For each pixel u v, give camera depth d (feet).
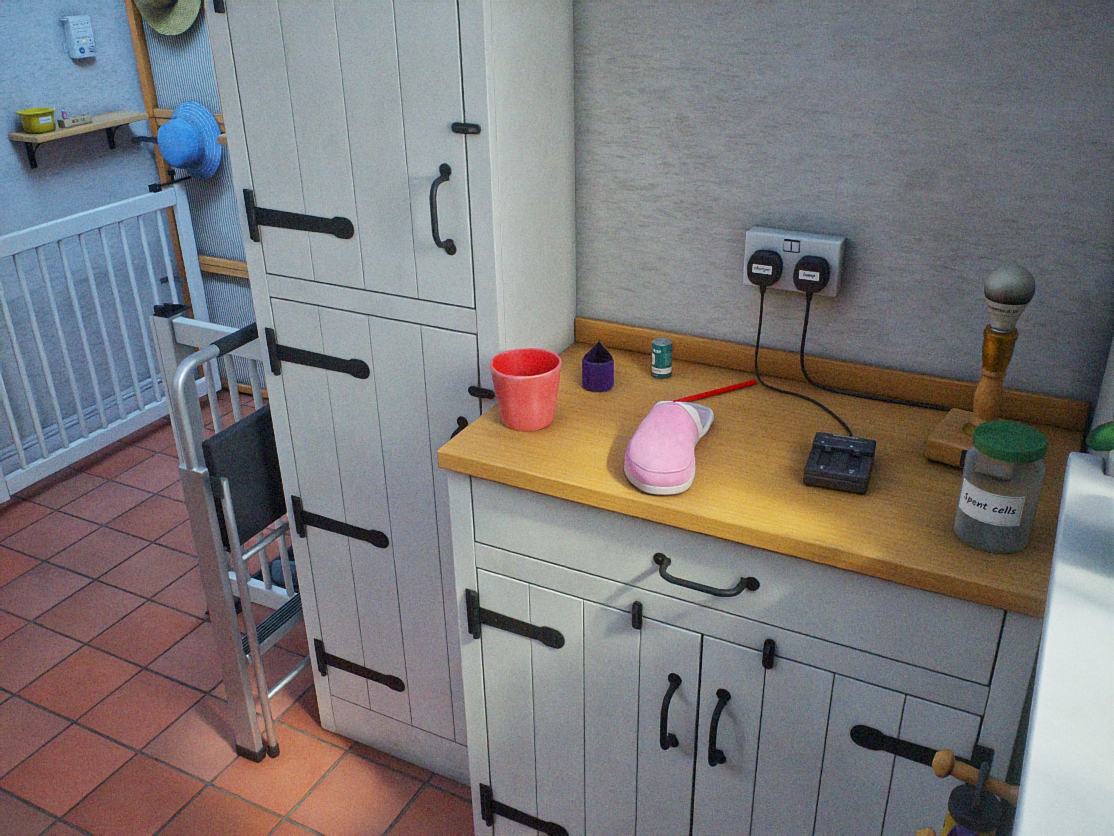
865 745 4.424
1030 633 3.861
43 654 8.092
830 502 4.313
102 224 10.267
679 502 4.336
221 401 12.225
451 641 6.268
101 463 10.897
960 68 4.488
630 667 4.892
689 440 4.523
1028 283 4.192
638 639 4.795
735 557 4.346
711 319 5.545
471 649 5.368
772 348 5.435
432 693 6.562
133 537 9.589
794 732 4.589
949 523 4.151
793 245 5.030
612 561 4.672
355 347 5.632
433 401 5.529
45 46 10.123
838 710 4.425
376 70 4.836
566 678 5.126
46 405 10.921
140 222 10.694
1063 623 2.671
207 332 7.258
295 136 5.228
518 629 5.128
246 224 5.632
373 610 6.494
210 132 10.720
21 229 10.271
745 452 4.719
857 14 4.591
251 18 5.048
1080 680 2.476
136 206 10.584
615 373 5.542
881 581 4.066
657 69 5.117
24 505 10.147
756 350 5.314
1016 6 4.295
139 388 11.110
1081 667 2.518
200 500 6.094
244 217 5.617
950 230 4.785
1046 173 4.501
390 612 6.424
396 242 5.202
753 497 4.361
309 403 5.985
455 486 4.936
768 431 4.902
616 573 4.690
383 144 4.991
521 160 5.003
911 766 4.368
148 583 8.925
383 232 5.214
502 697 5.411
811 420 4.998
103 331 10.556
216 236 11.555
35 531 9.713
